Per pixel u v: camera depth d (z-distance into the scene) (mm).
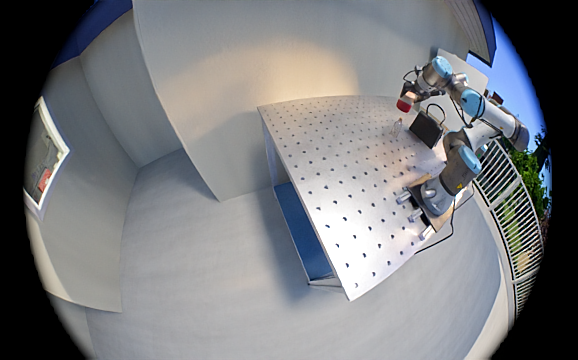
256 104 853
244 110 854
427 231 300
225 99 750
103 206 906
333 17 500
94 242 613
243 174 1283
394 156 500
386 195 398
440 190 289
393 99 915
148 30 235
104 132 967
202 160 1004
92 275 406
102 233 785
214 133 890
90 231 596
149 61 368
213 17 361
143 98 1182
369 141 550
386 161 483
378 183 425
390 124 650
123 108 1068
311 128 597
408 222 341
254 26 475
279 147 527
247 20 436
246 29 476
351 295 253
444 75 177
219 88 684
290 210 1123
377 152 511
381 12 443
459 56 646
